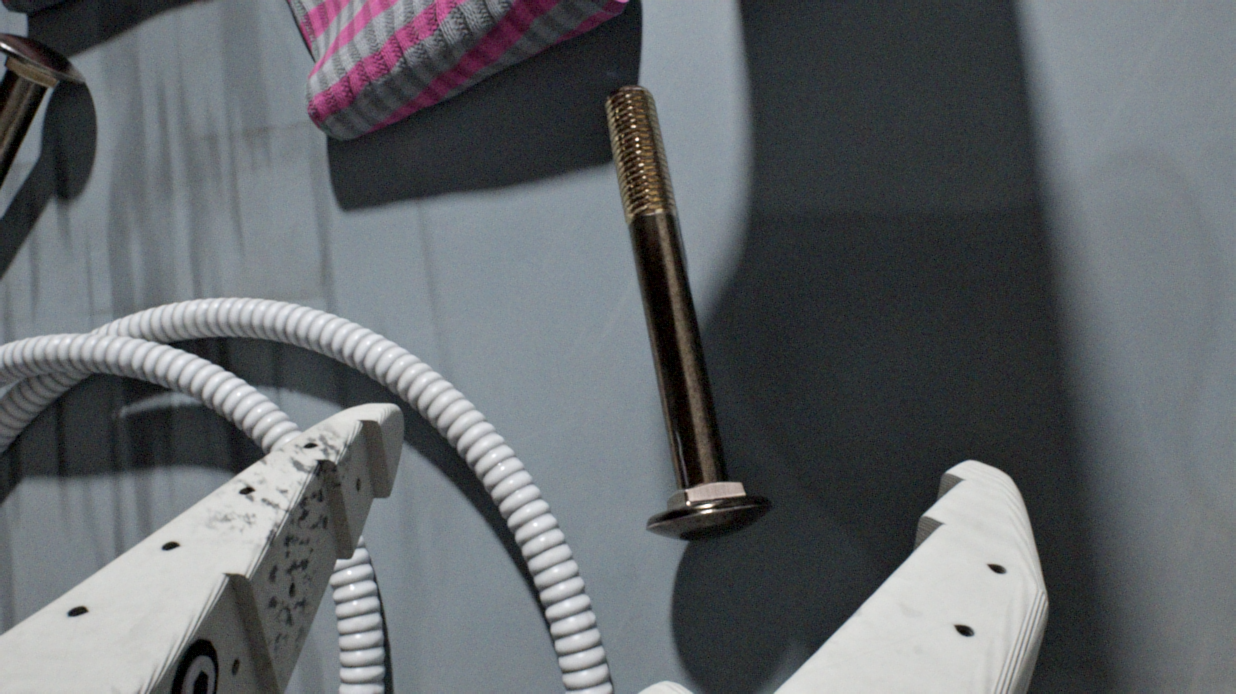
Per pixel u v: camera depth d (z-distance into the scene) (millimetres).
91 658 73
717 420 195
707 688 187
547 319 210
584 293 208
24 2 267
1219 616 161
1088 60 182
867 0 197
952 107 189
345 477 104
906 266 187
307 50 244
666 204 194
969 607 79
